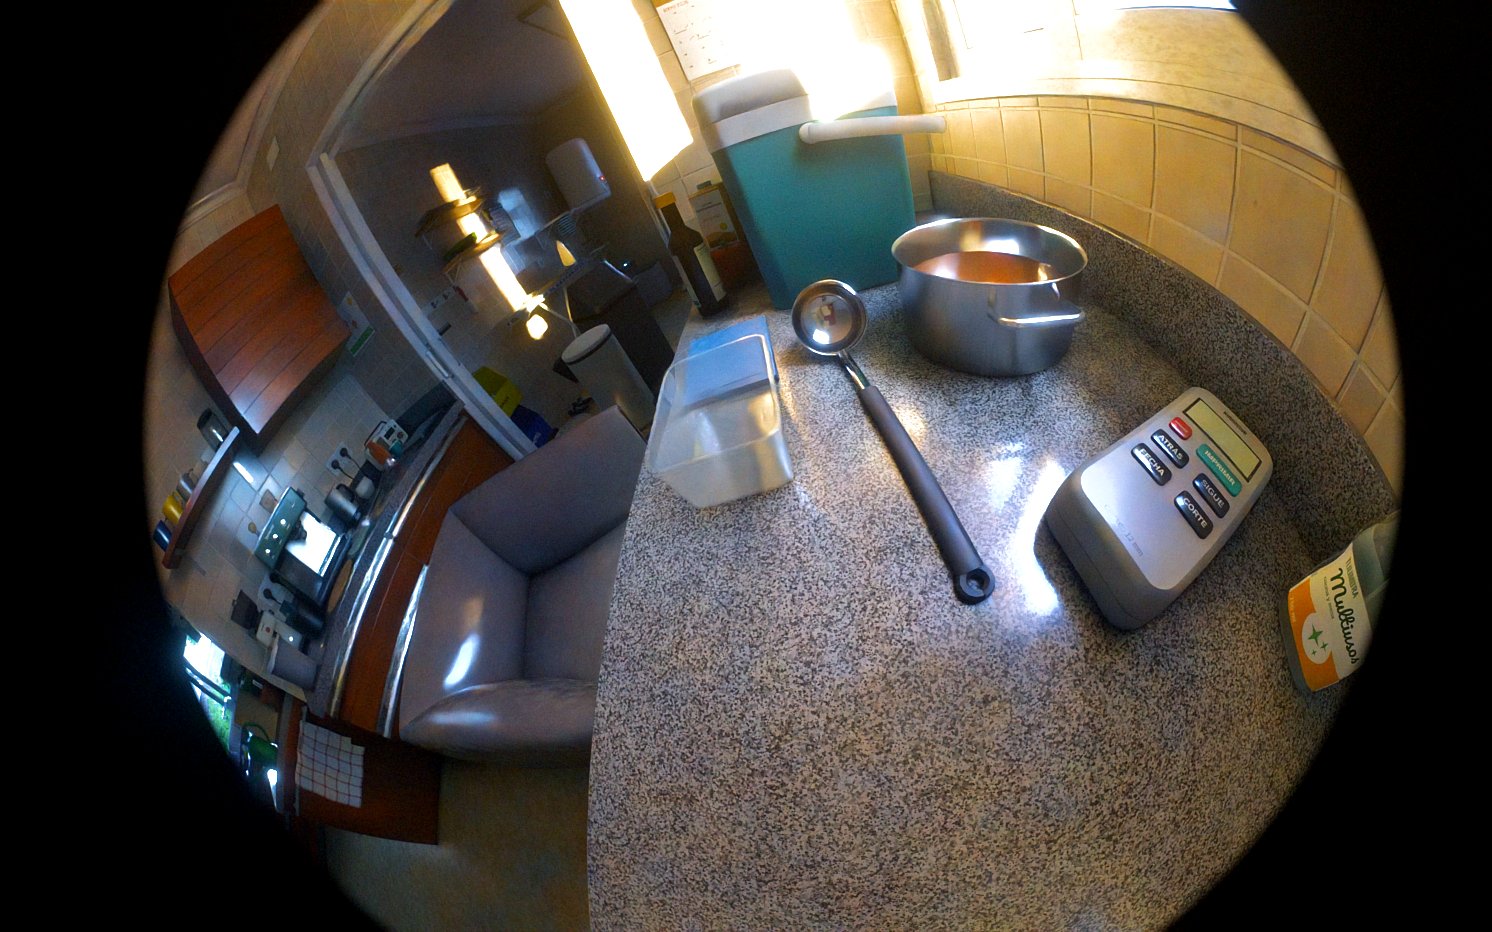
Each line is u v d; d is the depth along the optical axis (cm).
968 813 10.1
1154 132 12.8
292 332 44.8
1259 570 8.4
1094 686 11.8
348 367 85.3
